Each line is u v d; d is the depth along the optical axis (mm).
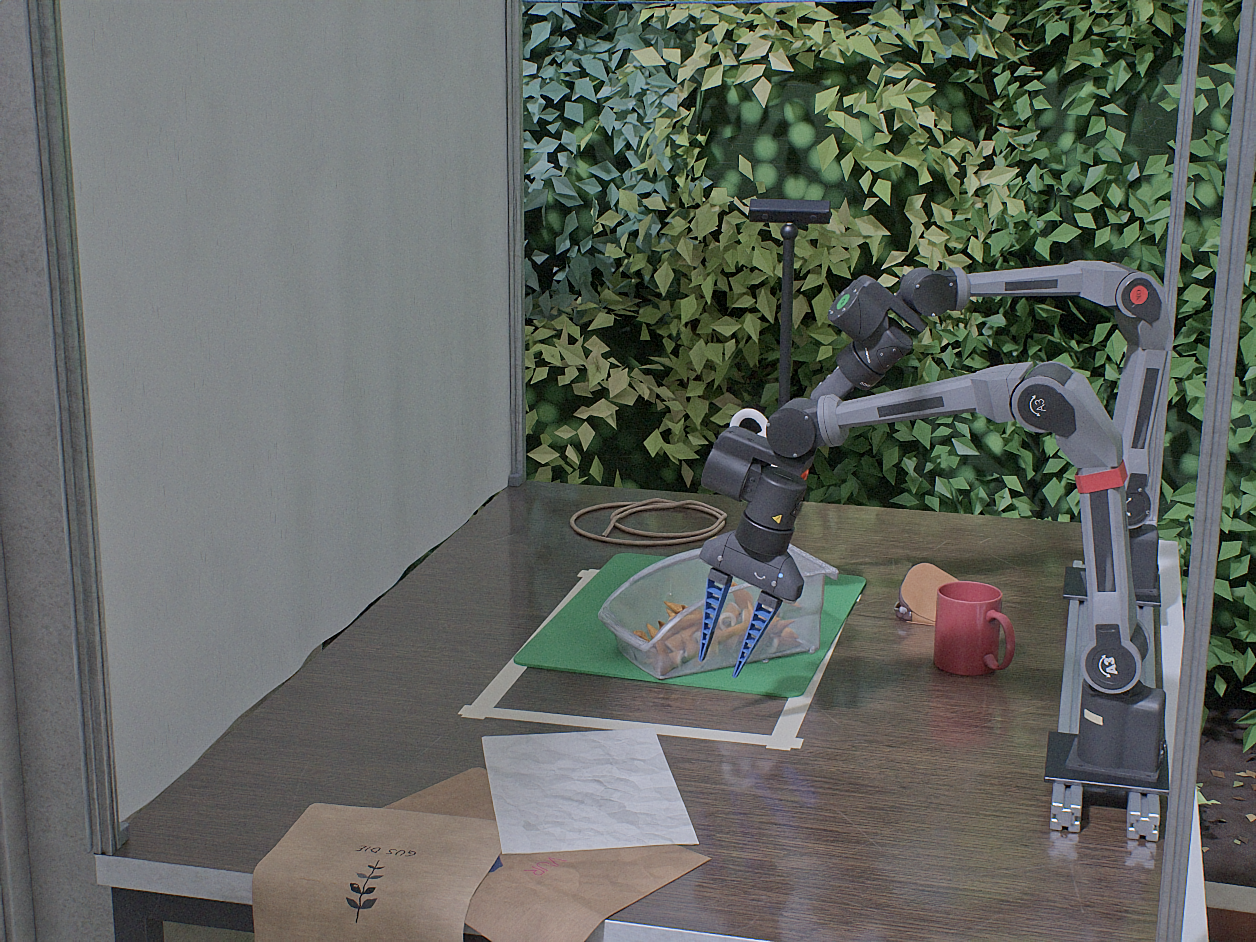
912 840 1972
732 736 2221
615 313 4775
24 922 2670
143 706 2020
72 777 2614
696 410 4483
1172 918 1678
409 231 2697
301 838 1962
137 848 1944
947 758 2168
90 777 1909
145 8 1919
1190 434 4180
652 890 1863
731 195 4386
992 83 4838
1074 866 1921
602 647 2481
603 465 4566
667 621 2425
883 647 2501
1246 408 4043
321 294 2408
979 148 4304
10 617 2573
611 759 2155
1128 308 2487
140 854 1932
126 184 1910
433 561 2827
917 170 4233
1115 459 1969
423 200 2742
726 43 4427
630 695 2338
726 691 2353
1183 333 4176
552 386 4588
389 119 2583
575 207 4617
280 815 2017
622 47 4512
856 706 2311
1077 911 1833
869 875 1899
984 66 4833
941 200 4374
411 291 2724
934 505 4355
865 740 2214
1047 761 2074
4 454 2508
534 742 2199
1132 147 4194
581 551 2877
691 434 4461
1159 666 2445
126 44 1890
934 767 2144
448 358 2882
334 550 2508
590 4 4557
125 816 2009
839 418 2068
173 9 1977
